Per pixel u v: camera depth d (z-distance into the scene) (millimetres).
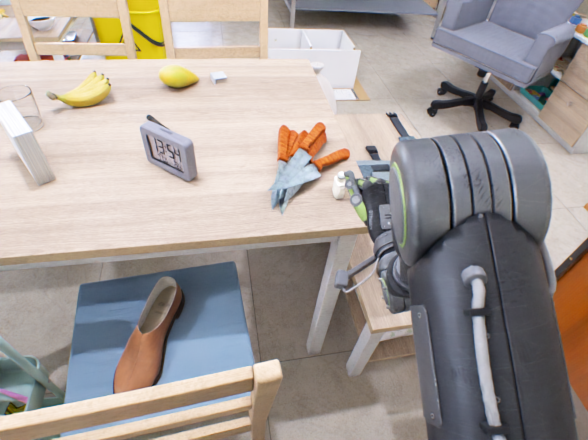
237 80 1146
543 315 201
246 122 992
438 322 214
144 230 709
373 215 586
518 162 212
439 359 212
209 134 940
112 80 1081
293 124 1006
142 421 552
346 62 2573
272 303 1460
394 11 3386
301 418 1183
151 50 2500
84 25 3109
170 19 1366
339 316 1448
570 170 2294
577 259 992
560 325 1076
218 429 762
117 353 820
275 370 433
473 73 3155
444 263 215
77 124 920
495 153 217
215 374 438
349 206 808
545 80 2833
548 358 194
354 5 3390
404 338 1279
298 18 3653
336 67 2587
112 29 2380
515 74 2007
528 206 210
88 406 400
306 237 759
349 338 1389
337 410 1210
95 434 534
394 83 2866
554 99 2464
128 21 1370
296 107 1068
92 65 1134
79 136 887
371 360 1218
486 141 225
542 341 195
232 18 1417
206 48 1467
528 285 202
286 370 1285
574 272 1016
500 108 2504
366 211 597
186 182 811
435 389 212
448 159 220
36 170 739
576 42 2625
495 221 209
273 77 1181
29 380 842
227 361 835
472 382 196
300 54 2468
